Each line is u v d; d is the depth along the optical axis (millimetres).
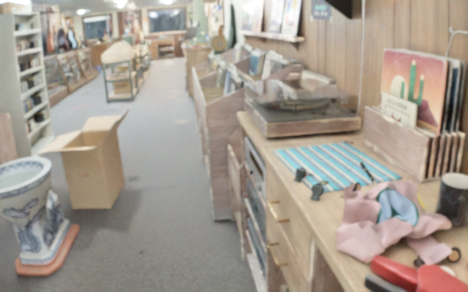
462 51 862
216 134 2243
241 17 4219
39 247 1868
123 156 3677
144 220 2452
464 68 840
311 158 1101
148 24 13826
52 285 1764
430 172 899
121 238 2237
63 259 1976
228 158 2245
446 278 494
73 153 2450
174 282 1836
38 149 3754
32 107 3631
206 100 2515
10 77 3195
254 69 2954
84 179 2521
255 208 1578
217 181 2348
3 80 3187
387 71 1101
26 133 3414
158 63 12680
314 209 814
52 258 1912
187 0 12043
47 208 1999
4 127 2946
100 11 13268
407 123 968
